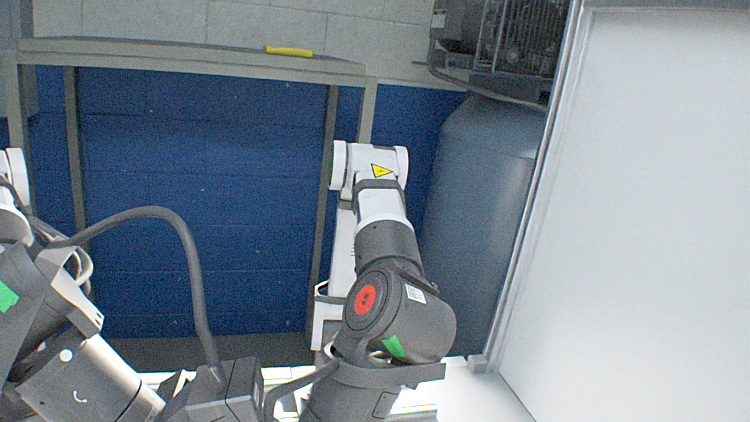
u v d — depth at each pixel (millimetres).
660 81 528
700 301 469
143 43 1045
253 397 259
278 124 1627
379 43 1606
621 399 570
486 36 964
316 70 1124
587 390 633
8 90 968
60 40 962
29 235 297
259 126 1614
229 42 1488
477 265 1160
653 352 527
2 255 239
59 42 963
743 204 424
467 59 1039
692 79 484
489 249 1129
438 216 1265
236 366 286
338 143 535
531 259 773
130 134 1519
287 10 1494
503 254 1110
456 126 1200
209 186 1651
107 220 282
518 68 1009
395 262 348
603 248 620
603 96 624
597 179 635
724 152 446
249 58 1077
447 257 1234
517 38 933
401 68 1658
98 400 249
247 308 1877
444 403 767
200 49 1043
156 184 1602
